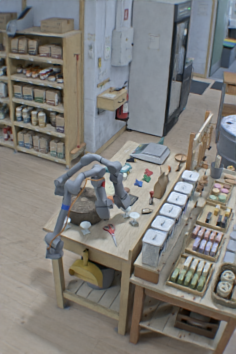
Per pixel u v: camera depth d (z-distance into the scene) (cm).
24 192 422.3
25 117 463.2
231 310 201.3
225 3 788.6
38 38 435.0
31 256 337.6
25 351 251.1
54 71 427.0
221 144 401.9
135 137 548.5
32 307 287.7
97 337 267.4
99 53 427.5
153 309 258.0
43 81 421.6
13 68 443.3
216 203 288.2
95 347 259.4
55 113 454.0
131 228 246.5
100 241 234.6
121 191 242.9
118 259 225.1
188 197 257.1
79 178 211.7
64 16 410.5
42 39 433.3
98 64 433.1
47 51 403.3
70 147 460.1
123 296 244.7
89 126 471.3
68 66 404.1
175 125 590.1
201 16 748.3
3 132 497.7
